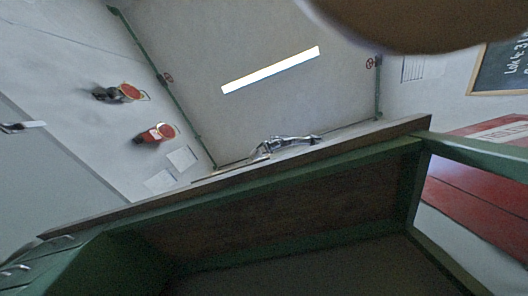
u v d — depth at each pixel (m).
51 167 0.759
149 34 1.588
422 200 0.712
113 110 1.133
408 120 0.402
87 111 0.975
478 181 0.455
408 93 1.445
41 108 0.786
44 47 0.868
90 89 1.029
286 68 1.684
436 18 0.068
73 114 0.903
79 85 0.975
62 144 0.821
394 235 0.615
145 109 1.416
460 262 0.476
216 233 0.646
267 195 0.532
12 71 0.731
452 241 0.531
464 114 1.065
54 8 0.970
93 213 0.857
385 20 0.070
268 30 1.585
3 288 0.399
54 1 0.981
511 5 0.065
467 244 0.510
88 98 1.002
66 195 0.779
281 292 0.569
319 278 0.568
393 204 0.567
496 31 0.073
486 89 0.912
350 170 0.480
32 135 0.732
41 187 0.711
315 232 0.653
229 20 1.540
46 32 0.887
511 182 0.385
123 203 1.014
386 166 0.474
